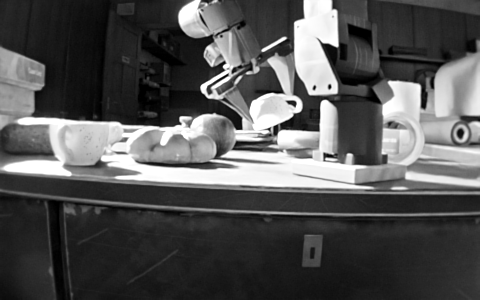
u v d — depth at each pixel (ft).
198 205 1.065
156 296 1.161
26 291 1.198
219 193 1.060
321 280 1.122
